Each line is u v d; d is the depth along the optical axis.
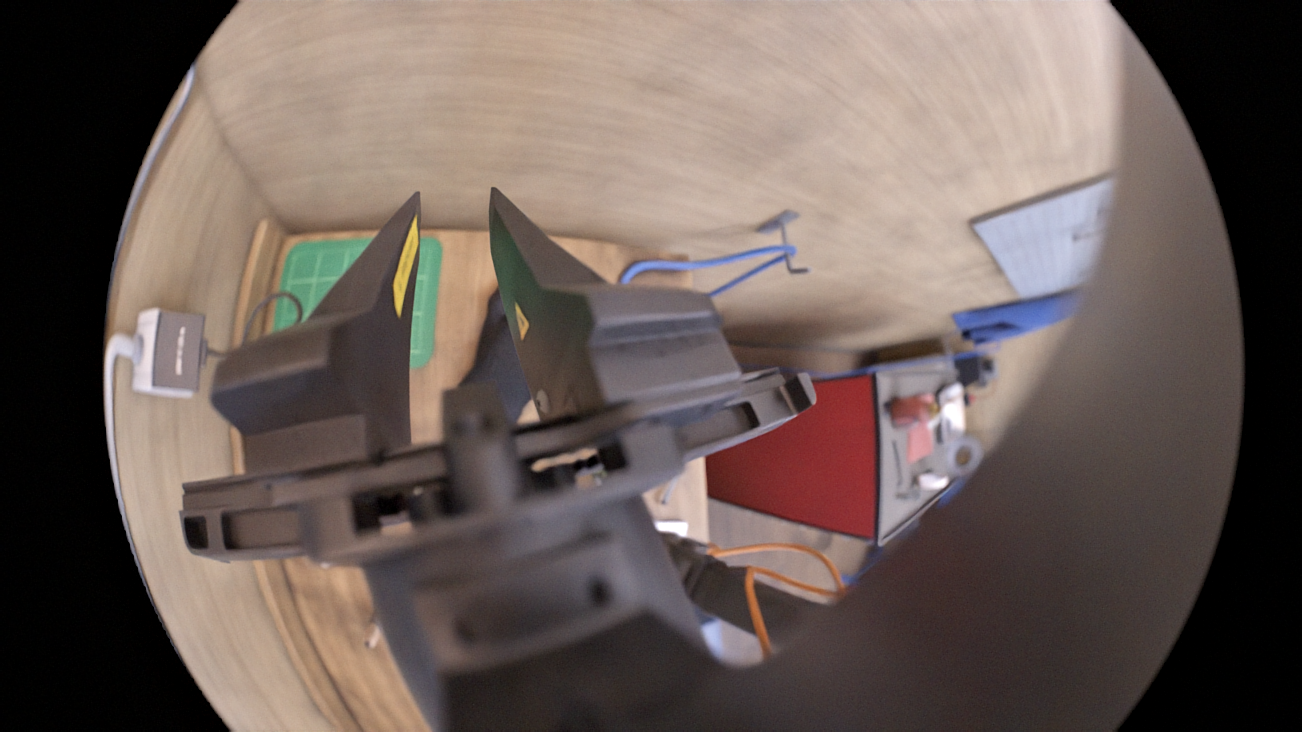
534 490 0.057
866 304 1.072
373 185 0.302
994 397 1.513
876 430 0.710
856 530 0.737
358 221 0.361
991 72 0.156
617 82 0.253
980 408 1.597
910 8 0.129
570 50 0.206
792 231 0.581
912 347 2.042
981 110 0.214
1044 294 0.825
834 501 0.807
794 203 0.486
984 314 1.029
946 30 0.135
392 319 0.064
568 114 0.287
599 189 0.433
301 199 0.254
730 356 0.071
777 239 0.614
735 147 0.361
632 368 0.059
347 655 0.230
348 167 0.251
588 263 0.498
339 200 0.298
